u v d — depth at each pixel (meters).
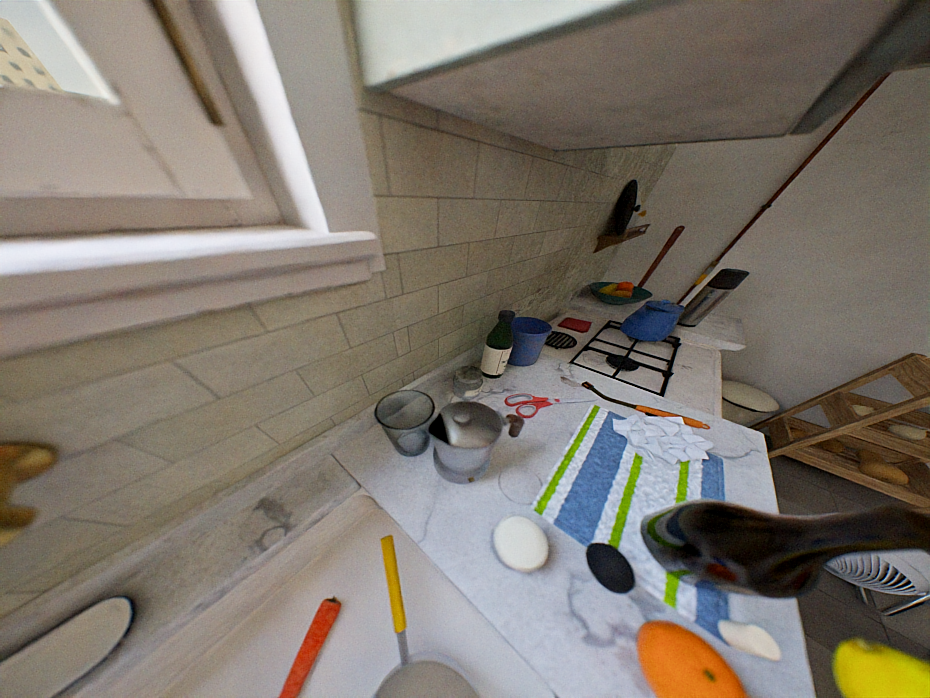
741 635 0.240
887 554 0.748
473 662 0.340
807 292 1.024
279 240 0.199
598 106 0.218
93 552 0.249
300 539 0.352
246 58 0.174
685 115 0.232
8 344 0.141
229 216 0.254
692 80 0.166
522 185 0.418
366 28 0.170
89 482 0.214
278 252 0.199
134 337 0.184
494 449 0.442
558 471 0.406
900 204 0.800
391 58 0.171
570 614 0.268
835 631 0.755
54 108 0.148
